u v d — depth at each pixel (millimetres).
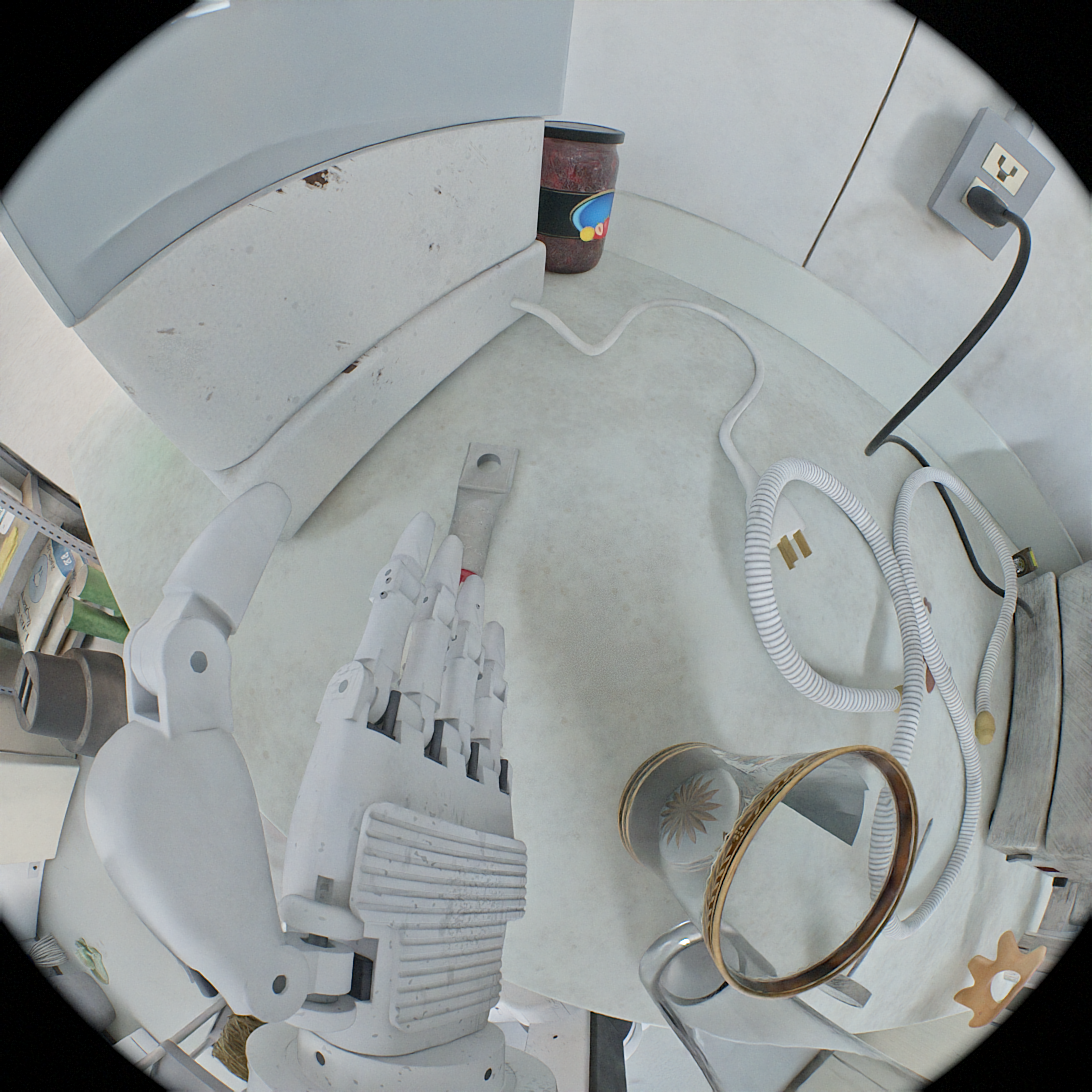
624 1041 247
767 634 182
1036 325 116
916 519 250
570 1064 174
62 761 536
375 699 90
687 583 210
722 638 199
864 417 292
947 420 256
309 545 202
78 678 601
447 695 129
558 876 147
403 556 130
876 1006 82
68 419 572
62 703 501
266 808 143
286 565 196
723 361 292
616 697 184
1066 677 118
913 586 206
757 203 237
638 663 191
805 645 200
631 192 294
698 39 110
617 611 201
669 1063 472
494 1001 58
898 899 53
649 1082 429
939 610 216
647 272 347
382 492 218
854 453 268
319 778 68
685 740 177
